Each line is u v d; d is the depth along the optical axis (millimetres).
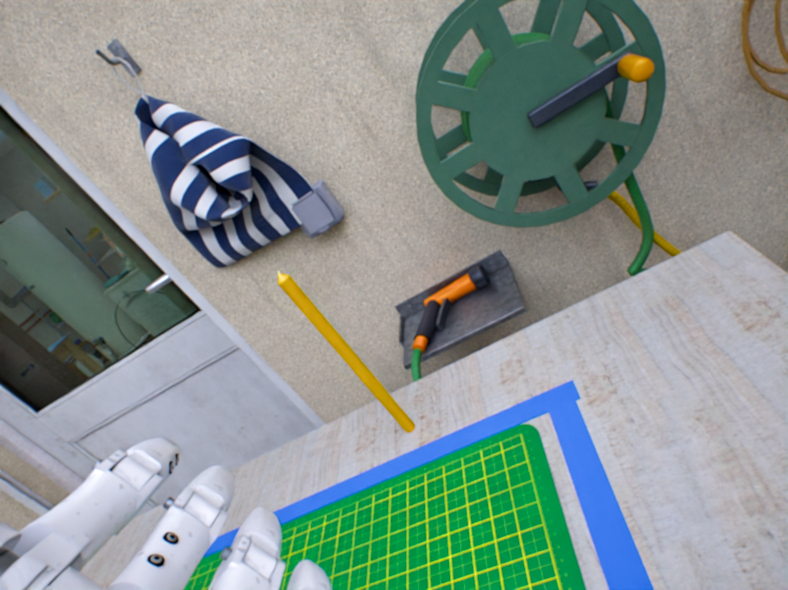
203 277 1131
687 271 634
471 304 1041
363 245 1072
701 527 413
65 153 1003
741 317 539
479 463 590
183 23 876
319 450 800
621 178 773
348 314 1162
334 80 910
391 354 1214
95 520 110
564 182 782
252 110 944
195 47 895
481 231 1043
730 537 396
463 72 893
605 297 684
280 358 1237
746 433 448
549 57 695
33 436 1676
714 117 911
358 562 584
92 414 1612
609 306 667
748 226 1010
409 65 892
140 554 113
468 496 564
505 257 1070
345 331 1187
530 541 484
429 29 862
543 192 995
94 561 950
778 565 367
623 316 639
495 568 484
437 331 1038
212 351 1460
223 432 1640
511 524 508
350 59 892
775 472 412
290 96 928
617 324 634
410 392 777
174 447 164
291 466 812
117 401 1578
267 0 852
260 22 870
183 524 126
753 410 459
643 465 479
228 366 1500
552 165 769
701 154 944
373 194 1014
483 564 494
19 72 931
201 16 870
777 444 427
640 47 684
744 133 922
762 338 507
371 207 1028
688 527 418
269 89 924
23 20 887
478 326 968
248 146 886
